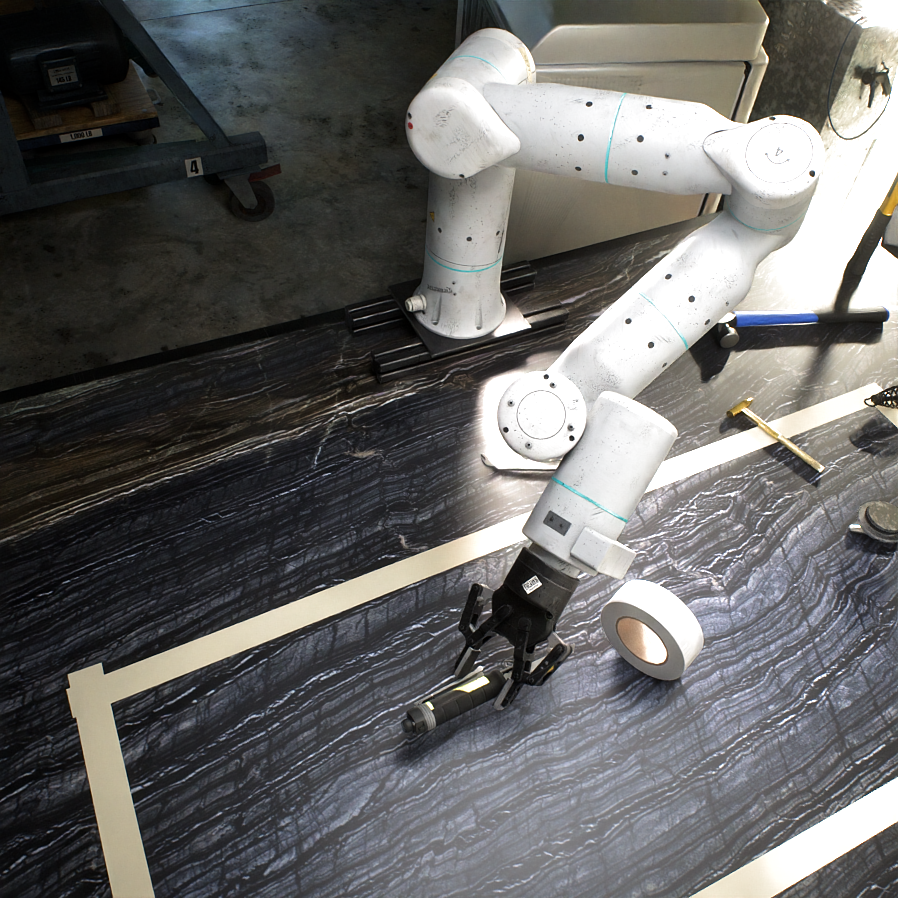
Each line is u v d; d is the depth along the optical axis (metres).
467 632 1.005
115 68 2.994
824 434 1.371
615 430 0.932
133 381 1.340
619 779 0.992
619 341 1.032
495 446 1.306
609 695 1.057
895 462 1.343
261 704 1.019
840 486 1.303
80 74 2.895
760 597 1.165
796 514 1.262
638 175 1.037
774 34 2.692
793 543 1.227
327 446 1.282
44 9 2.860
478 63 1.092
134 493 1.203
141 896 0.880
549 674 0.963
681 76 2.090
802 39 2.609
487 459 1.263
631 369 1.035
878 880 0.939
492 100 1.060
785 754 1.025
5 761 0.957
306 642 1.074
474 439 1.312
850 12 2.481
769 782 1.002
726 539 1.223
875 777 1.015
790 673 1.095
